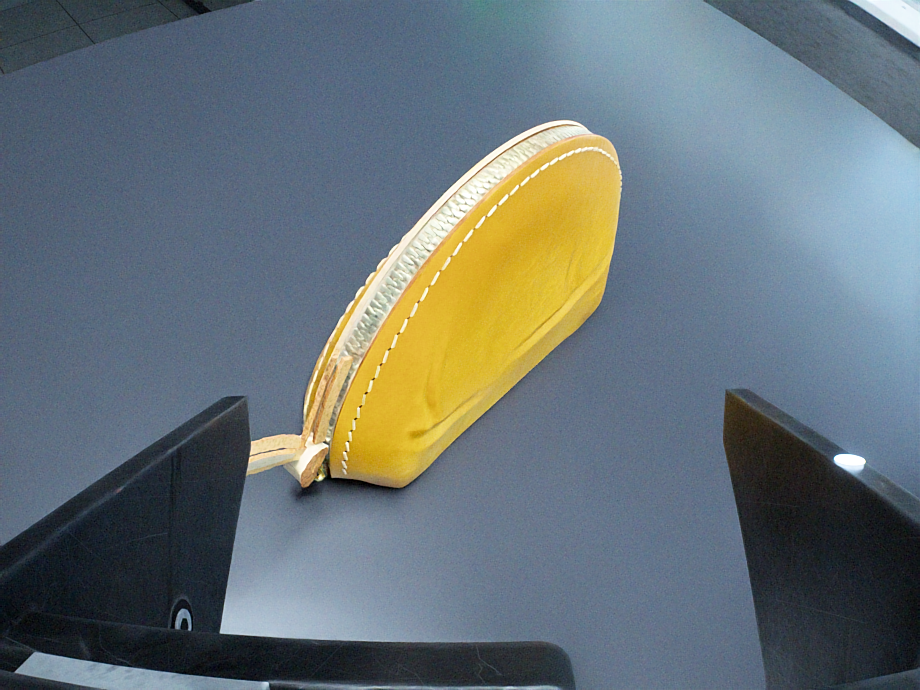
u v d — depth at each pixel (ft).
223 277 0.969
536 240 0.754
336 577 0.737
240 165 1.129
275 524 0.761
